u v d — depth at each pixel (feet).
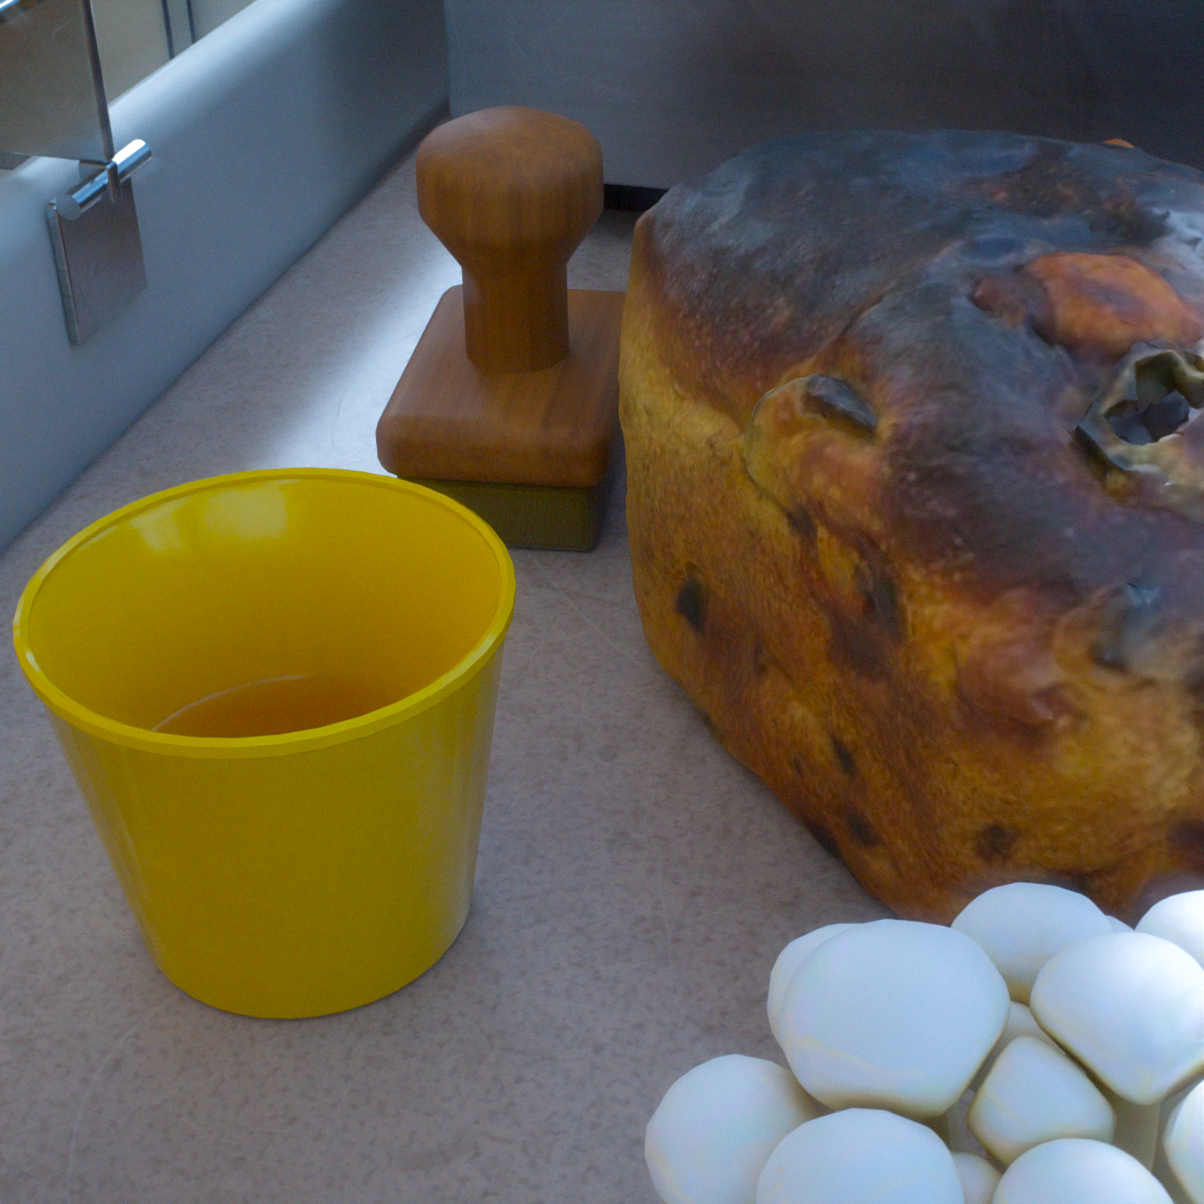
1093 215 0.992
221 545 1.024
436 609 1.016
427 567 1.011
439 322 1.393
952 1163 0.580
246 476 1.017
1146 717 0.813
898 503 0.872
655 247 1.086
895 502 0.873
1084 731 0.823
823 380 0.940
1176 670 0.808
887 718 0.927
